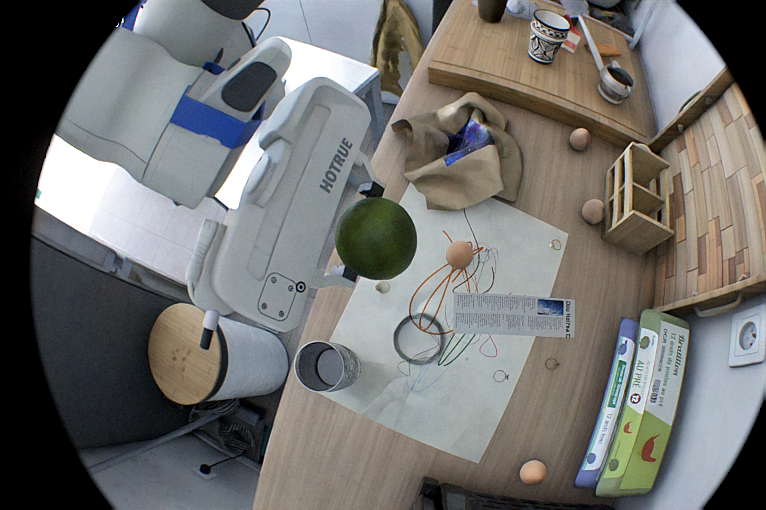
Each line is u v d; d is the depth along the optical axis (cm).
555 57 64.6
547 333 53.2
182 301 106.5
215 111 15.2
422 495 39.3
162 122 14.1
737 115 30.7
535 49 60.2
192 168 16.6
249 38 47.3
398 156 62.4
